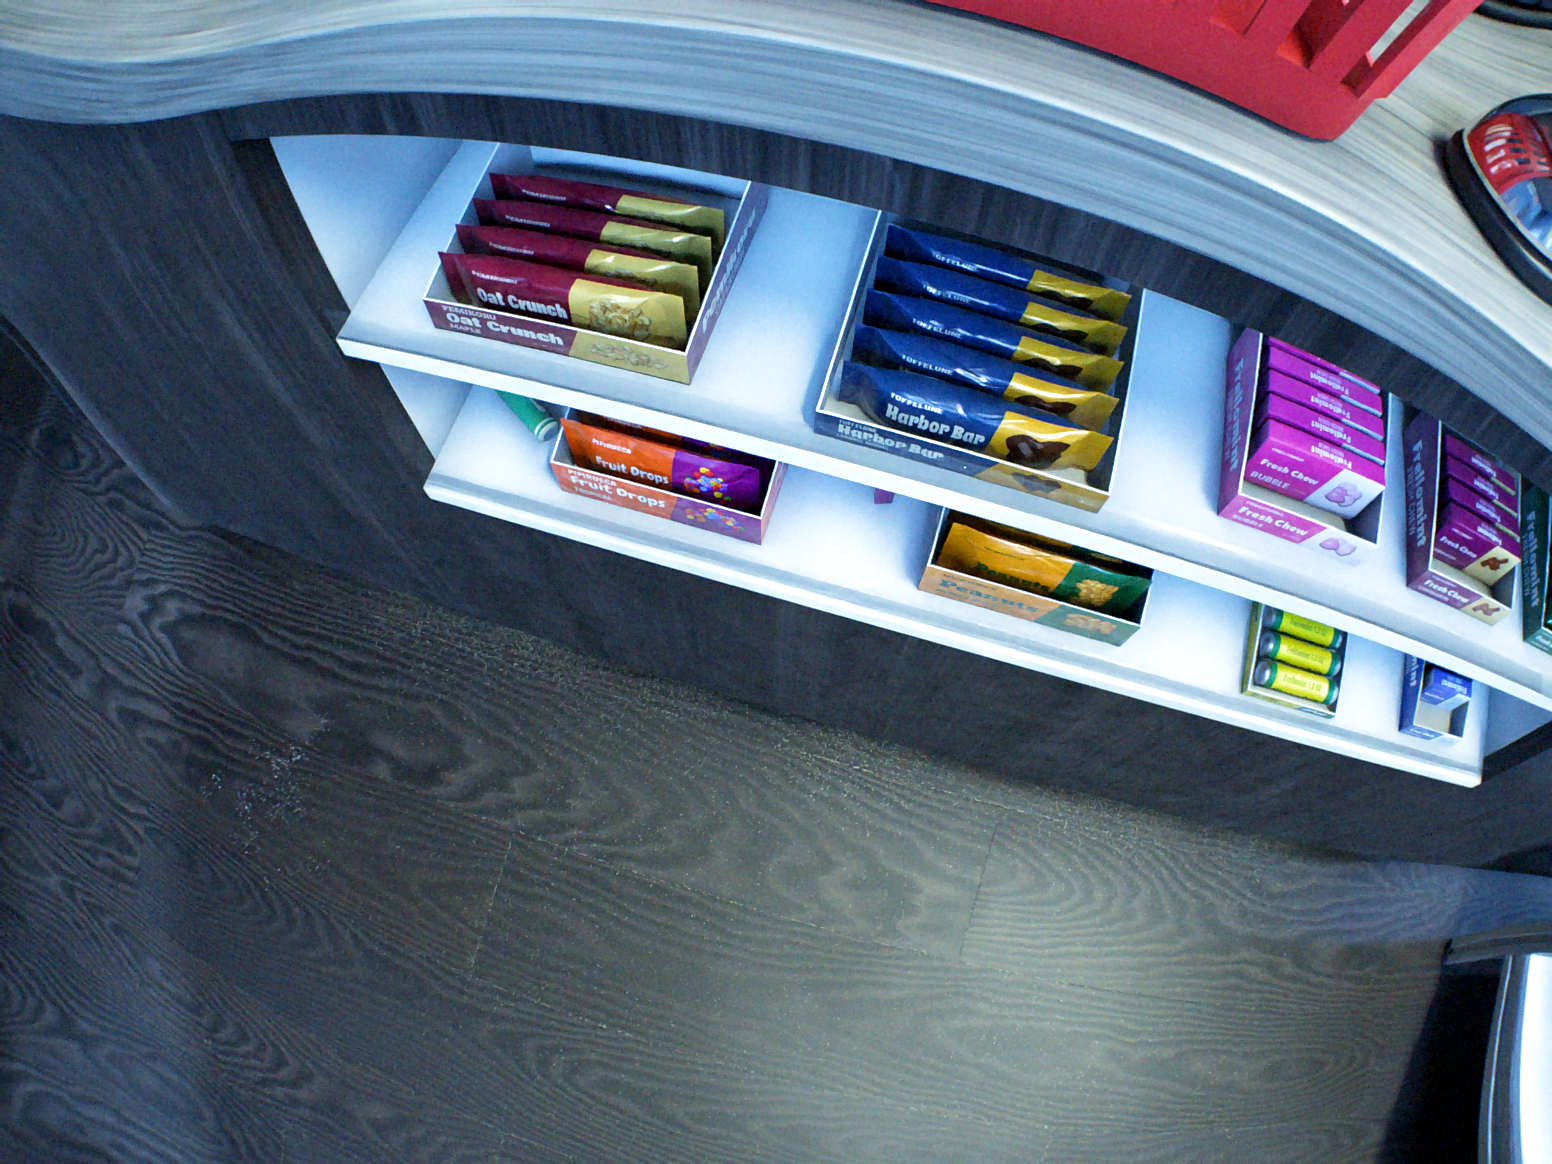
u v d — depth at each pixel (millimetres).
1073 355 471
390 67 259
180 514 1167
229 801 1031
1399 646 474
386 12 238
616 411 506
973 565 638
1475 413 275
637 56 243
